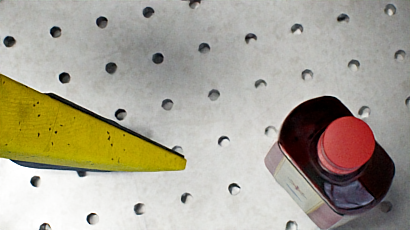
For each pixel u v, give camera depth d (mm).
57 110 396
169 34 654
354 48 652
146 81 651
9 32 655
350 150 467
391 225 640
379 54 651
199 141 647
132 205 643
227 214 641
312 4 655
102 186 644
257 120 648
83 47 654
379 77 650
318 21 654
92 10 656
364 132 468
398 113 647
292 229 652
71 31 655
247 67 651
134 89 651
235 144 646
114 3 657
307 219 641
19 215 643
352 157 467
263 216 641
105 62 653
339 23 654
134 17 656
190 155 646
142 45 654
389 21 653
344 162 467
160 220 642
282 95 649
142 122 648
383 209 653
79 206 643
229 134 647
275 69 651
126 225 641
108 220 642
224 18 655
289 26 654
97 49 654
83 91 651
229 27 654
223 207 642
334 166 474
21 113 385
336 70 650
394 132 646
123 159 419
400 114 647
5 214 643
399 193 642
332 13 654
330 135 468
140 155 425
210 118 648
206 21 655
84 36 655
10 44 667
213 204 642
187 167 645
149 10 665
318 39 653
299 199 601
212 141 646
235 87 650
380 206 653
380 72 650
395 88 649
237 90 650
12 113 382
